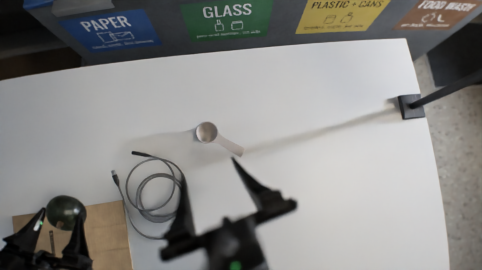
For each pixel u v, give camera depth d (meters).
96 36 0.776
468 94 1.345
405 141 0.584
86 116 0.601
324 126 0.592
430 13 0.778
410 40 0.965
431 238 0.540
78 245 0.384
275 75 0.617
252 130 0.592
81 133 0.593
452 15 0.786
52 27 0.697
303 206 0.558
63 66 1.385
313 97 0.606
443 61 1.380
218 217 0.555
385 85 0.611
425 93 1.347
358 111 0.599
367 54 0.628
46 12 0.630
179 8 0.695
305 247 0.541
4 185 0.568
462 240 1.189
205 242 0.203
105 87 0.615
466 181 1.250
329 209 0.556
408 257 0.533
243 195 0.563
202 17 0.744
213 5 0.696
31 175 0.573
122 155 0.582
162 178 0.572
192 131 0.592
